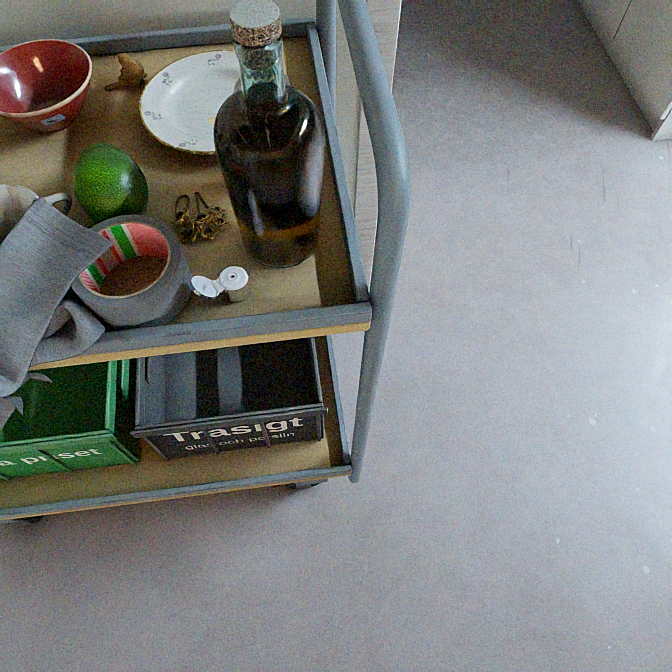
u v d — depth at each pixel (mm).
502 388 1355
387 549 1182
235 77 668
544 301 1470
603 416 1322
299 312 504
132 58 650
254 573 1158
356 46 447
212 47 709
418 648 1095
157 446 954
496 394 1347
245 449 1037
